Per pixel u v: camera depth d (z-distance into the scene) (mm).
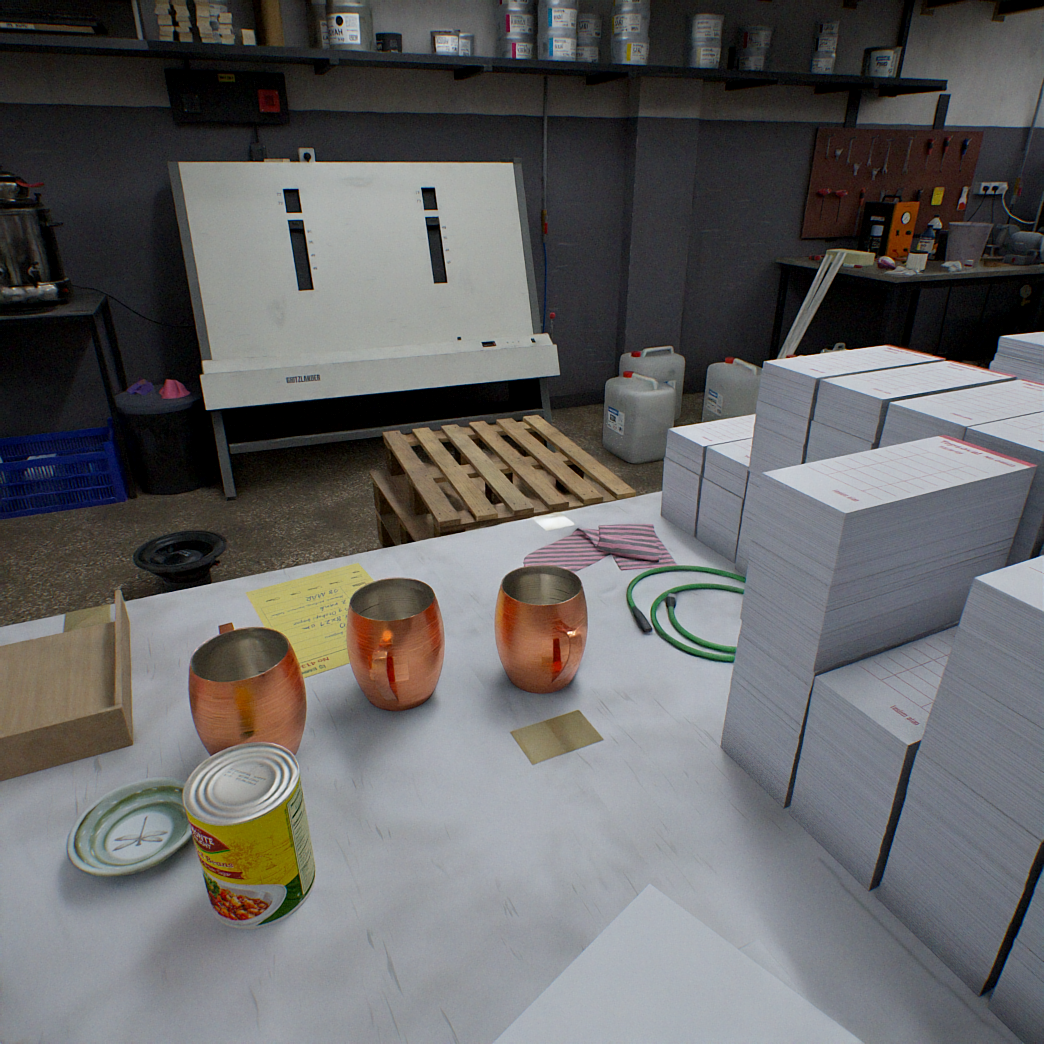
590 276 4599
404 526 2363
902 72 4810
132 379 3909
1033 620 409
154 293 3787
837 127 4800
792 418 857
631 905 456
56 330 3698
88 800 638
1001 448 644
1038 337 2524
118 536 3210
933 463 597
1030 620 411
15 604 2717
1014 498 598
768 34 4157
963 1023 474
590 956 426
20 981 497
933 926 512
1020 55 5081
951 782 475
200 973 502
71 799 639
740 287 5017
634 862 582
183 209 3384
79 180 3491
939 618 620
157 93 3466
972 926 483
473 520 2091
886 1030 470
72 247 3585
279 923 535
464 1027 471
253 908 523
